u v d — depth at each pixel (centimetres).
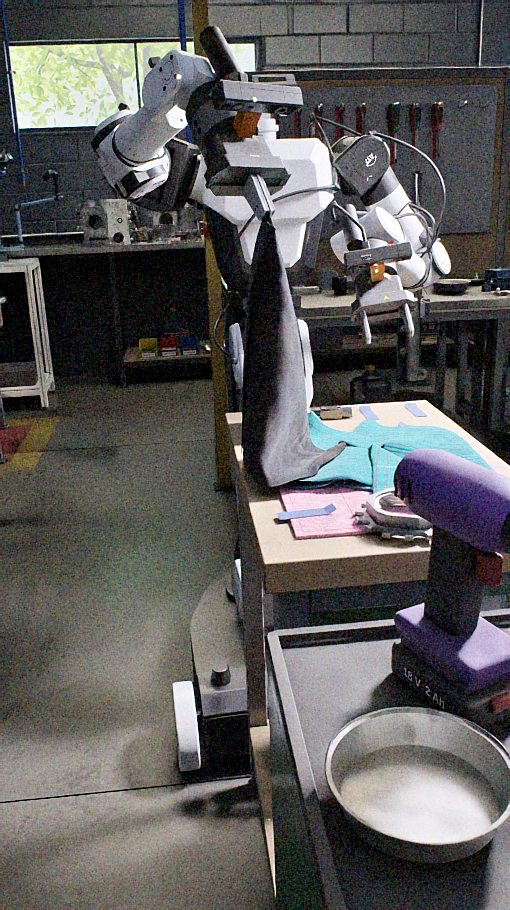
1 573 275.5
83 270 567.0
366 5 530.8
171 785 172.7
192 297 582.3
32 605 252.6
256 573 150.7
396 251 137.7
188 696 171.6
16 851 155.6
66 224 555.4
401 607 102.2
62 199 549.6
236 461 119.9
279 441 107.5
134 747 184.8
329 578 86.4
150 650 224.8
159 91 108.6
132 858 153.1
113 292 524.4
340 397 387.3
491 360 342.8
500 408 358.7
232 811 164.2
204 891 145.1
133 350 573.4
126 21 517.5
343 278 149.2
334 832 57.3
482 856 54.6
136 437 428.8
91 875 149.4
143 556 284.8
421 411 140.8
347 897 51.9
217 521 313.2
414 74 301.0
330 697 73.0
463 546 65.3
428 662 70.8
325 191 156.6
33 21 511.3
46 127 538.2
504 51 550.4
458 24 541.2
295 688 74.5
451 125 306.6
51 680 212.2
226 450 341.8
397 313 144.8
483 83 304.8
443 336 396.7
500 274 285.3
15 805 167.8
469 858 54.5
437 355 401.4
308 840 57.8
